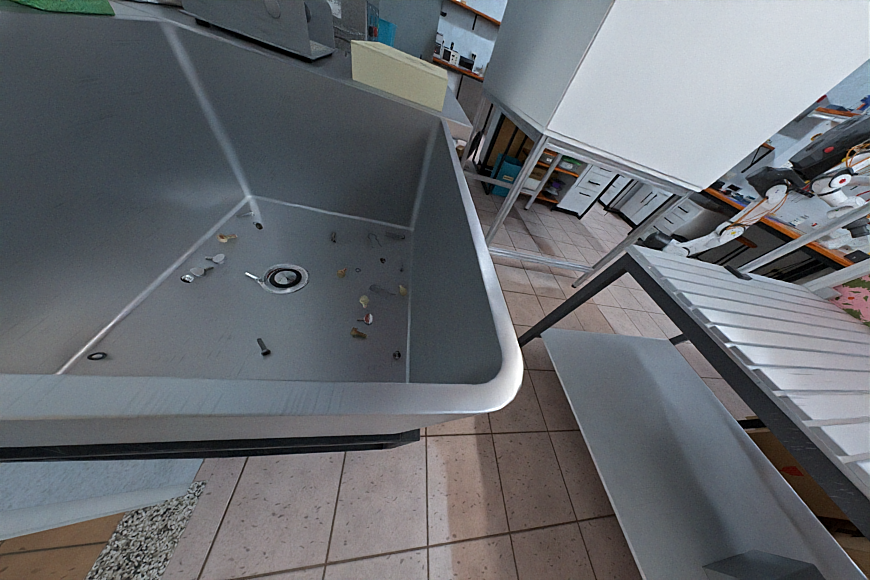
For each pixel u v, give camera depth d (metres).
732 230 1.883
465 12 3.330
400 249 0.532
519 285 1.569
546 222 2.468
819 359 0.482
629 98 0.779
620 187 3.269
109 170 0.264
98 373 0.247
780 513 0.761
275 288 0.373
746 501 0.755
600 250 2.386
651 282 0.574
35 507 0.315
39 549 0.476
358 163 0.464
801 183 1.589
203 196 0.390
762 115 0.840
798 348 0.492
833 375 0.452
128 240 0.288
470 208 0.195
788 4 0.624
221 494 0.592
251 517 0.581
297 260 0.425
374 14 0.757
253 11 0.340
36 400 0.055
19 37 0.197
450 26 3.433
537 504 0.773
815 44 0.692
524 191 2.344
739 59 0.711
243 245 0.412
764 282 0.762
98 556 0.489
